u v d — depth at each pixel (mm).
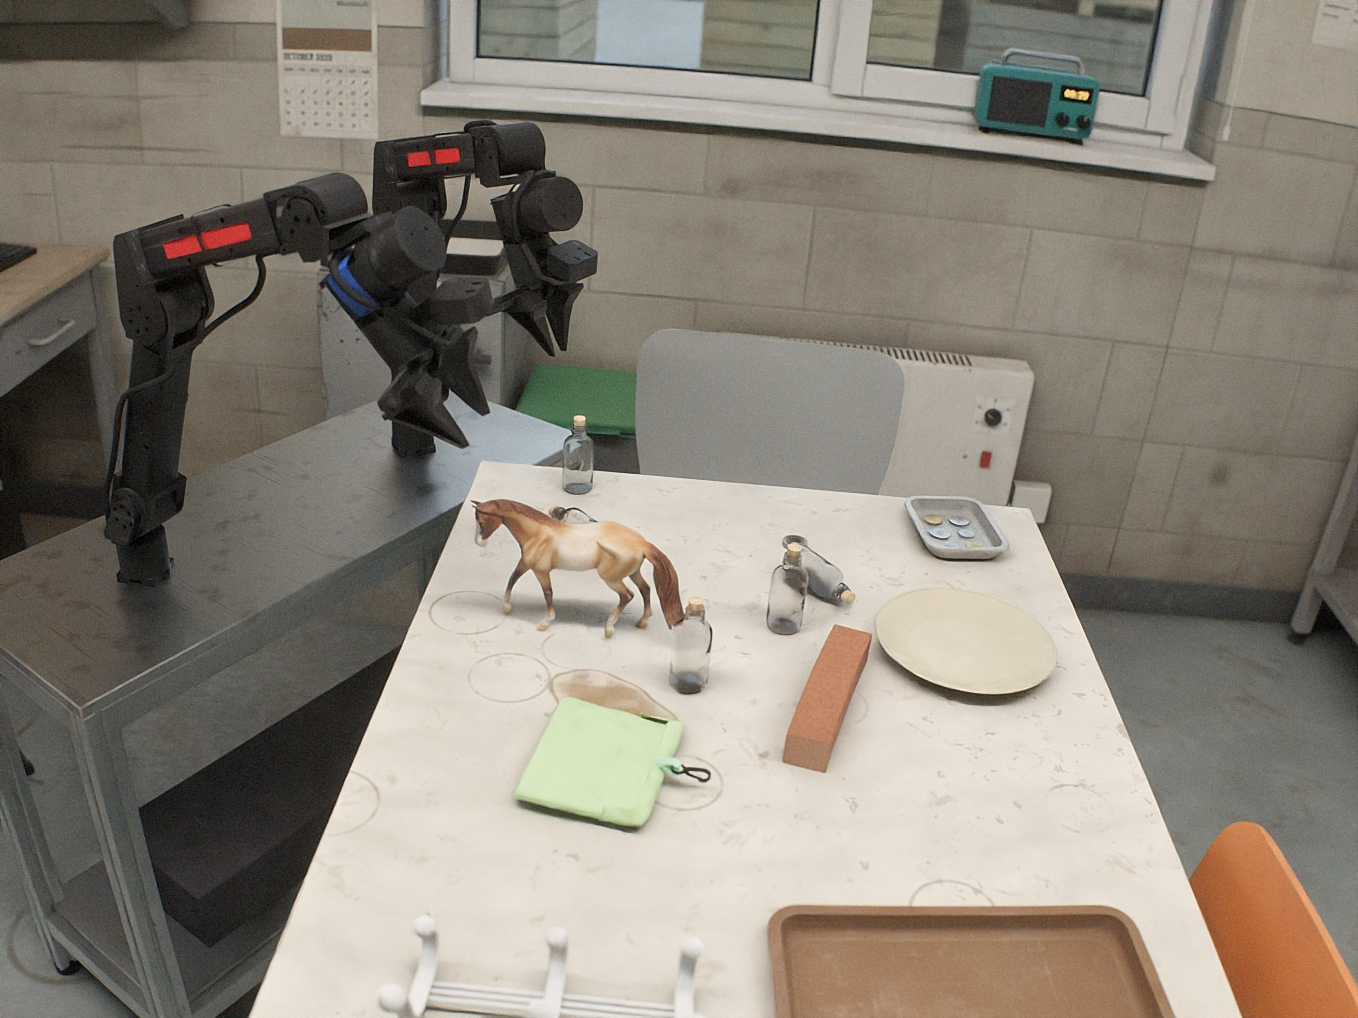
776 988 824
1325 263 2318
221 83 2286
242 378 2597
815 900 932
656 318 2478
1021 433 2437
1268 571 2674
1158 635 2662
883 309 2437
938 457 2474
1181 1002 846
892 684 1202
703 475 1996
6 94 2310
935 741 1123
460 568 1345
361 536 1497
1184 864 1994
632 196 2358
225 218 1071
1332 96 2156
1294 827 2086
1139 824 1028
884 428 1935
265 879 1583
